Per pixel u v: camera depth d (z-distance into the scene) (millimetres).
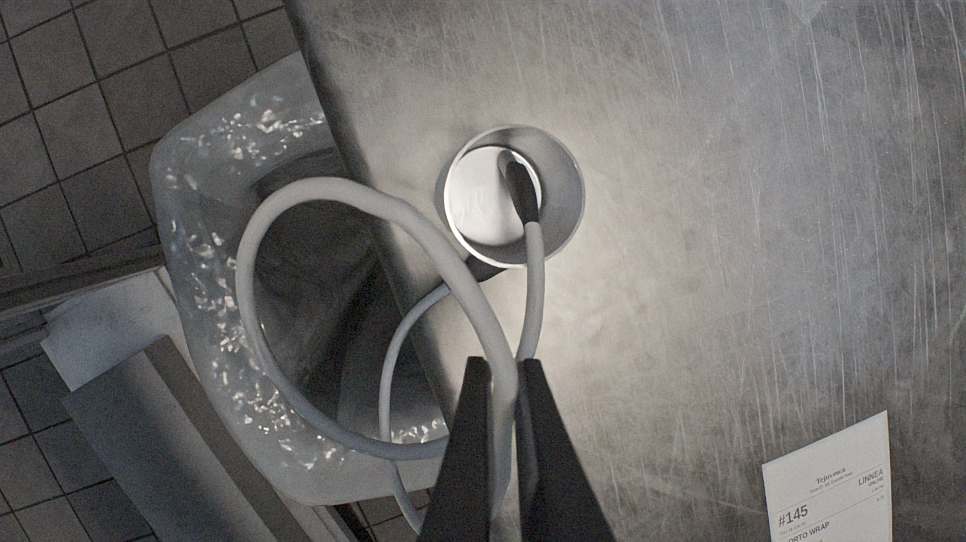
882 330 256
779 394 253
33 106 991
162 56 1013
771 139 236
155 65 1013
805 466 260
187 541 886
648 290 237
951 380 267
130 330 927
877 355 258
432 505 70
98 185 1028
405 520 1195
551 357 236
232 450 934
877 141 243
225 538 894
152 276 921
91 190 1027
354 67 211
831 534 269
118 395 841
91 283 701
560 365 237
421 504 1195
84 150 1015
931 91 243
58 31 979
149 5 998
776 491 260
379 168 217
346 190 103
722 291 242
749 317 245
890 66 239
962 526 285
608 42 222
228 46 1027
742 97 232
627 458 247
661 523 254
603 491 248
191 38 1016
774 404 253
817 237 245
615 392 242
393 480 209
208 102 1035
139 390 845
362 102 213
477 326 94
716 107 231
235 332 414
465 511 69
